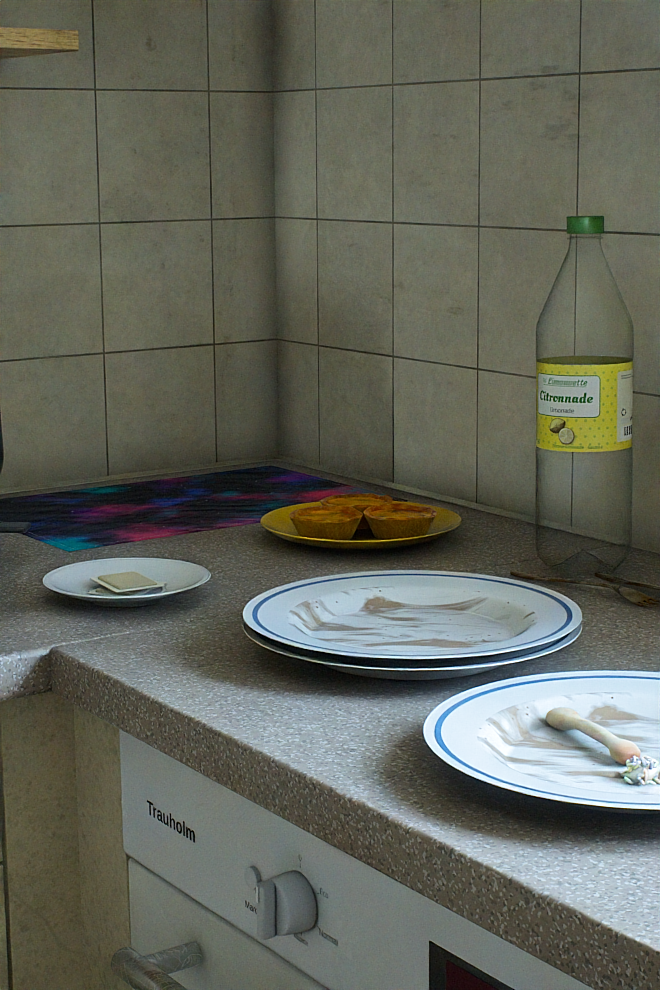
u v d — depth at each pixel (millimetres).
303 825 1097
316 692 1255
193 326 2118
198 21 2059
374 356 2024
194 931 1300
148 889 1354
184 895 1310
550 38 1722
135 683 1281
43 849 1442
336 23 2009
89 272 2029
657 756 1097
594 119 1685
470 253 1861
